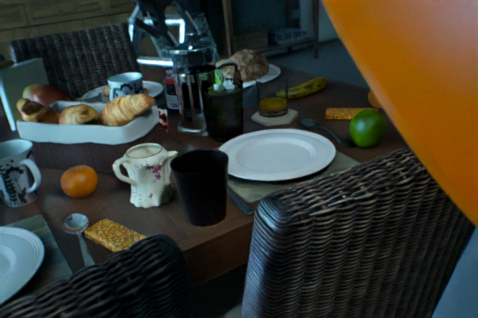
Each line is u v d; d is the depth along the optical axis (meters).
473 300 0.266
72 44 1.632
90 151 0.920
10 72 1.174
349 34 0.167
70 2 3.316
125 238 0.695
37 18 3.239
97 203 0.827
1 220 0.800
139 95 0.904
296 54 5.002
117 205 0.815
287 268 0.516
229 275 1.035
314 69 4.404
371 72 0.161
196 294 0.985
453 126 0.131
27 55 1.557
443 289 0.828
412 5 0.133
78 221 0.768
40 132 0.935
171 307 0.442
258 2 4.751
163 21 0.821
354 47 0.168
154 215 0.775
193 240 0.702
